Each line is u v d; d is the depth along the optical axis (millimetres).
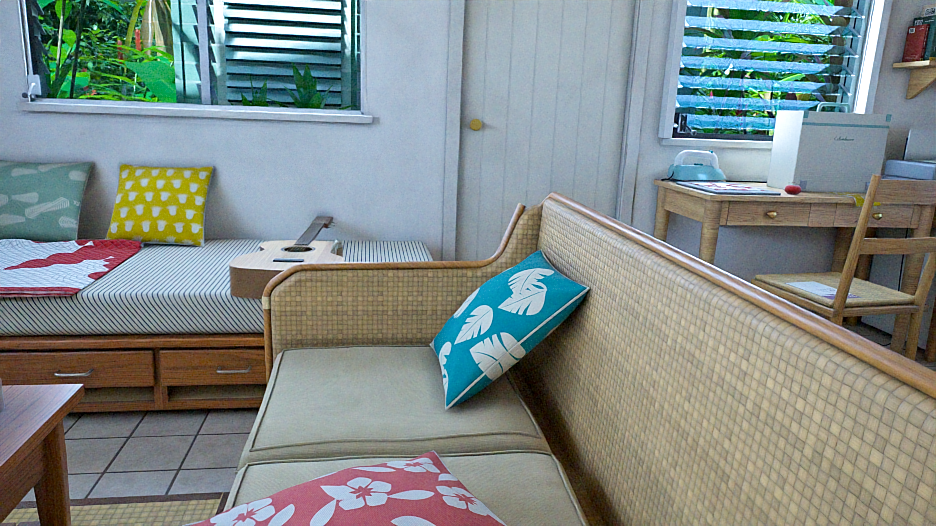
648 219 3224
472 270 1839
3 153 2726
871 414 625
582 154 3137
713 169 3069
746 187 2840
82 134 2753
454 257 3111
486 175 3092
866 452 627
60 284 2057
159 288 2101
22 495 1249
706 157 3062
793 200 2689
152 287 2108
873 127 2864
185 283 2169
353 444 1284
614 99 3097
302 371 1593
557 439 1524
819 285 2444
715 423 884
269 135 2866
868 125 2858
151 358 2068
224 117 2788
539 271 1546
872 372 641
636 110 3072
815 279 2539
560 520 1063
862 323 3498
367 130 2923
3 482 1183
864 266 3370
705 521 889
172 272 2296
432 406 1441
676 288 1021
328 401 1445
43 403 1309
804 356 723
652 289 1103
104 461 1891
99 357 2041
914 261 2875
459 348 1486
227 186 2890
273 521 850
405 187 3008
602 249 1341
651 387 1077
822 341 719
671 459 994
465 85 2979
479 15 2916
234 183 2892
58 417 1290
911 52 3157
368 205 3003
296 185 2933
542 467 1210
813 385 705
